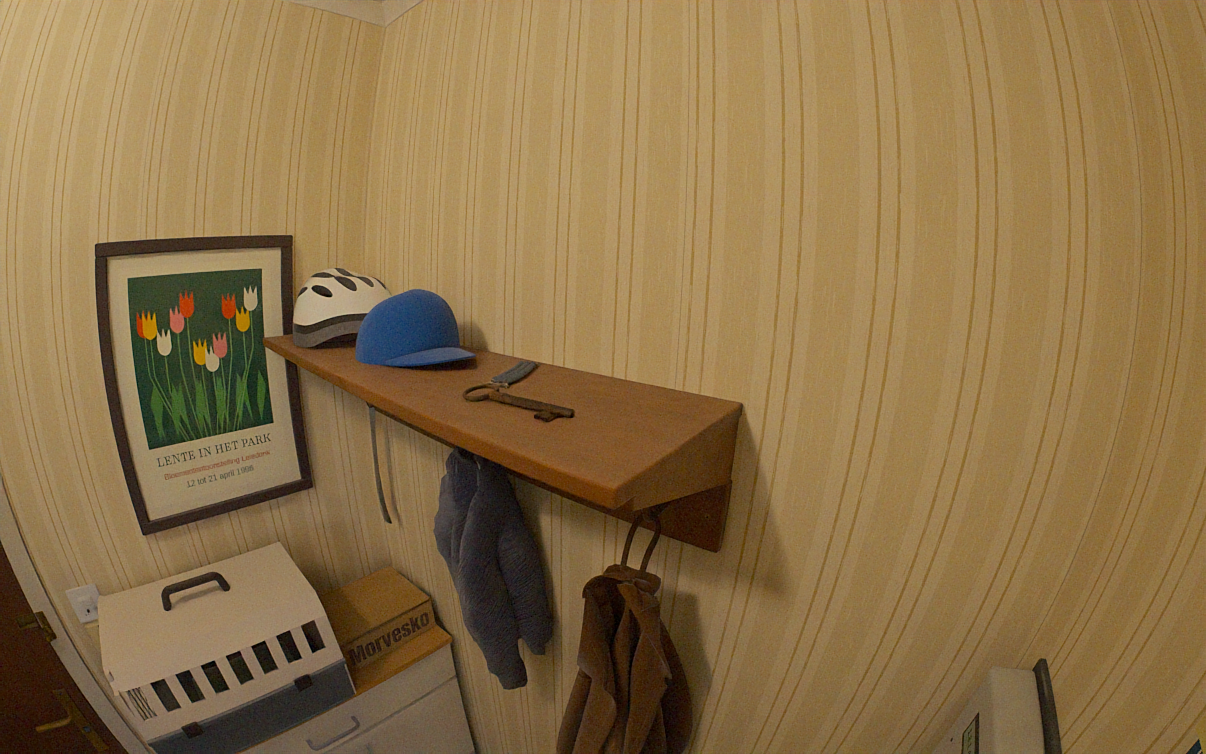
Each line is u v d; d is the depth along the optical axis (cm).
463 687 105.7
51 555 38.7
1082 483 29.2
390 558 114.7
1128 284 24.9
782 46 42.7
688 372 55.6
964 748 25.4
